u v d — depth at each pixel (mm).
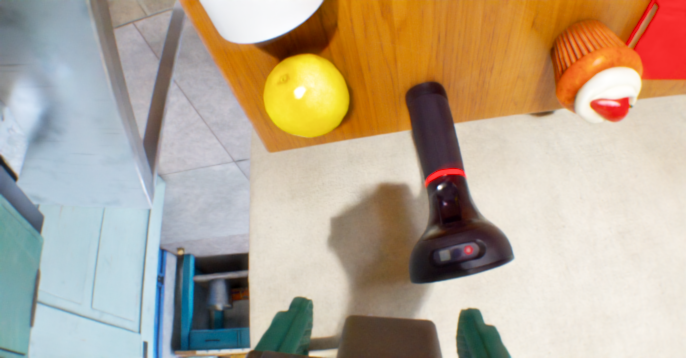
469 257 257
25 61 279
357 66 317
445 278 254
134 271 1806
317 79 266
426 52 308
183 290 3240
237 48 287
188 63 1485
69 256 1365
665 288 351
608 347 340
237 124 1867
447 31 290
